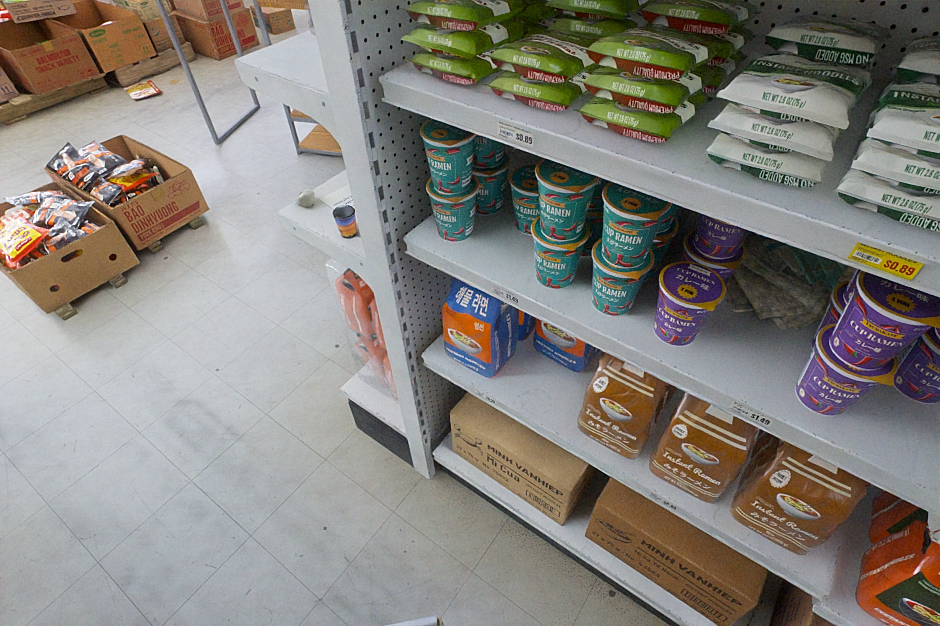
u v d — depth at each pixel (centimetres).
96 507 164.2
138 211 235.2
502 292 92.5
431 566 152.3
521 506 146.3
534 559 153.6
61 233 214.0
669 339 80.6
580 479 130.5
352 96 79.1
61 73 340.2
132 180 254.4
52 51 332.0
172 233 258.7
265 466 173.7
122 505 164.6
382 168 90.0
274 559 153.5
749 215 58.0
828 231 53.5
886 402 74.2
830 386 68.2
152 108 350.8
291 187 285.9
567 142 65.4
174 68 395.7
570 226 79.8
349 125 83.8
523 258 95.6
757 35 83.8
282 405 190.1
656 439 109.9
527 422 116.2
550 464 131.4
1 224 223.7
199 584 148.9
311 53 96.8
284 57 95.6
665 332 80.1
